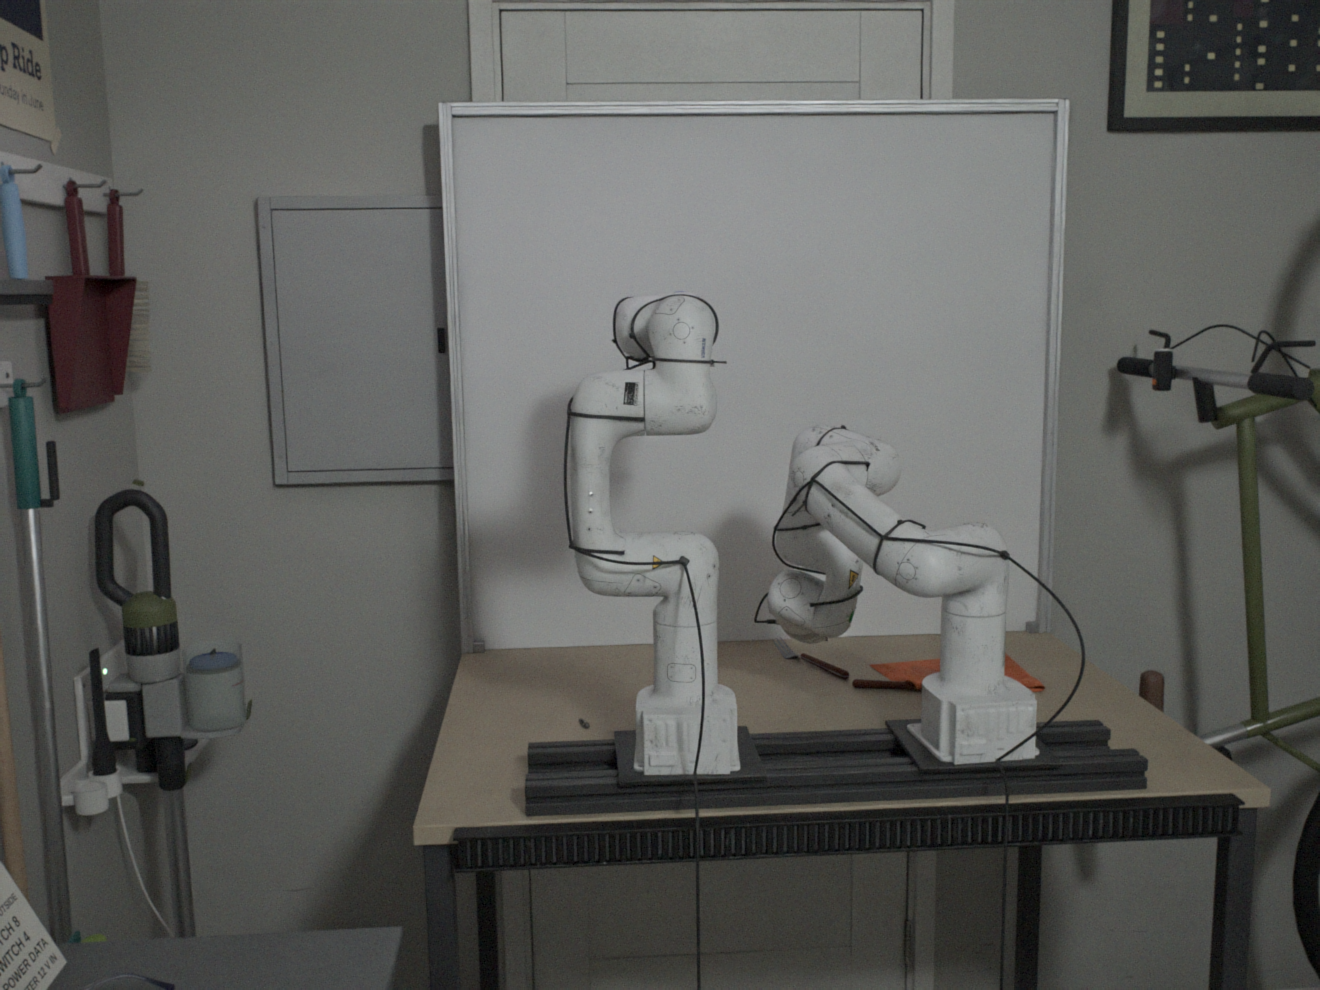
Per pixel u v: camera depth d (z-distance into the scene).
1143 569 2.446
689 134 2.143
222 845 2.405
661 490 2.239
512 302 2.167
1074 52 2.278
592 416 1.509
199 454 2.284
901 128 2.167
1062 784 1.583
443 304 2.239
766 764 1.588
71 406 1.916
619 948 2.505
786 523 1.798
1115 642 2.466
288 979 1.387
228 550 2.315
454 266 2.131
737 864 2.494
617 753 1.617
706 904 2.503
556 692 2.016
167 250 2.223
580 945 2.492
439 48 2.200
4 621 1.730
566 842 1.507
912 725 1.690
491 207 2.139
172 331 2.246
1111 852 2.538
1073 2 2.263
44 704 1.755
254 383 2.270
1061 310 2.218
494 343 2.176
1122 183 2.322
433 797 1.605
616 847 1.513
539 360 2.186
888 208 2.187
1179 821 1.560
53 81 1.948
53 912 1.865
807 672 2.099
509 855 1.502
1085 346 2.366
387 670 2.373
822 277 2.198
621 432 1.528
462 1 2.190
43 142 1.904
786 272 2.193
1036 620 2.327
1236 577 2.462
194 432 2.277
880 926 2.531
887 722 1.716
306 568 2.331
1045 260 2.222
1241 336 2.384
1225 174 2.333
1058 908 2.549
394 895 2.446
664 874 2.487
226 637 2.341
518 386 2.191
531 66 2.218
